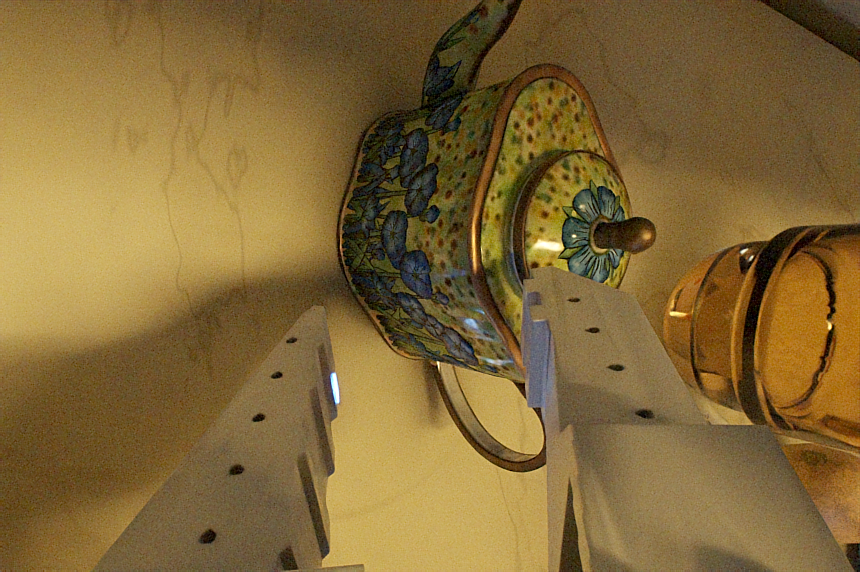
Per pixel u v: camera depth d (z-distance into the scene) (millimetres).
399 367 173
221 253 142
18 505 125
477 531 198
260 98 143
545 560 218
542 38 189
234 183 141
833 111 299
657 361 79
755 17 252
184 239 137
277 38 143
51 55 119
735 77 249
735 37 246
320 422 89
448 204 122
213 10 135
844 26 311
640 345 83
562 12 192
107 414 132
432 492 185
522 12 183
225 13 136
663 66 223
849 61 302
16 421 123
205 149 137
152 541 64
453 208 120
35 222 121
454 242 120
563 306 95
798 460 278
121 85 126
